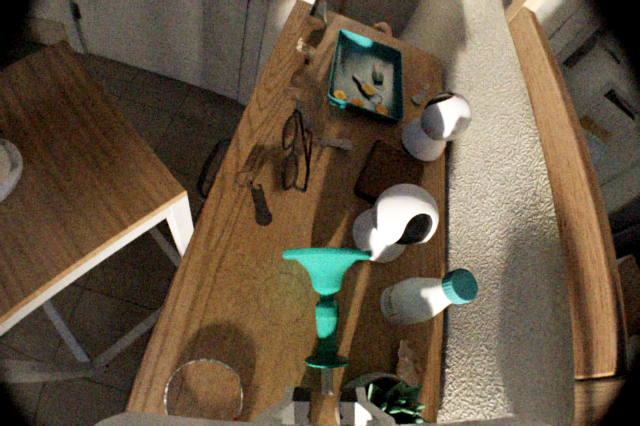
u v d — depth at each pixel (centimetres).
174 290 34.1
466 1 66.8
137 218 44.8
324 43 59.0
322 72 55.3
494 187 42.1
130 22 133.7
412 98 58.3
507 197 39.0
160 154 142.6
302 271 39.1
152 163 49.0
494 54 50.5
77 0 125.0
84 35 143.4
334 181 46.1
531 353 28.6
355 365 36.1
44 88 48.7
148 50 146.7
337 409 31.6
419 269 44.0
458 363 38.1
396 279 42.3
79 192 43.8
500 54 48.8
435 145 49.3
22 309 37.3
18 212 40.0
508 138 41.9
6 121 44.4
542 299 29.5
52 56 51.7
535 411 25.7
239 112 164.9
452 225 49.2
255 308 35.7
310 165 46.1
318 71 55.1
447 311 43.8
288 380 33.5
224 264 36.8
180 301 33.8
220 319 34.2
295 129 43.1
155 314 103.3
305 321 36.7
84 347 103.4
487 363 33.6
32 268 37.9
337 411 31.4
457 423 12.3
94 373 92.1
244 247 38.3
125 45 146.1
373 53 61.6
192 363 31.4
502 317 33.9
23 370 51.5
